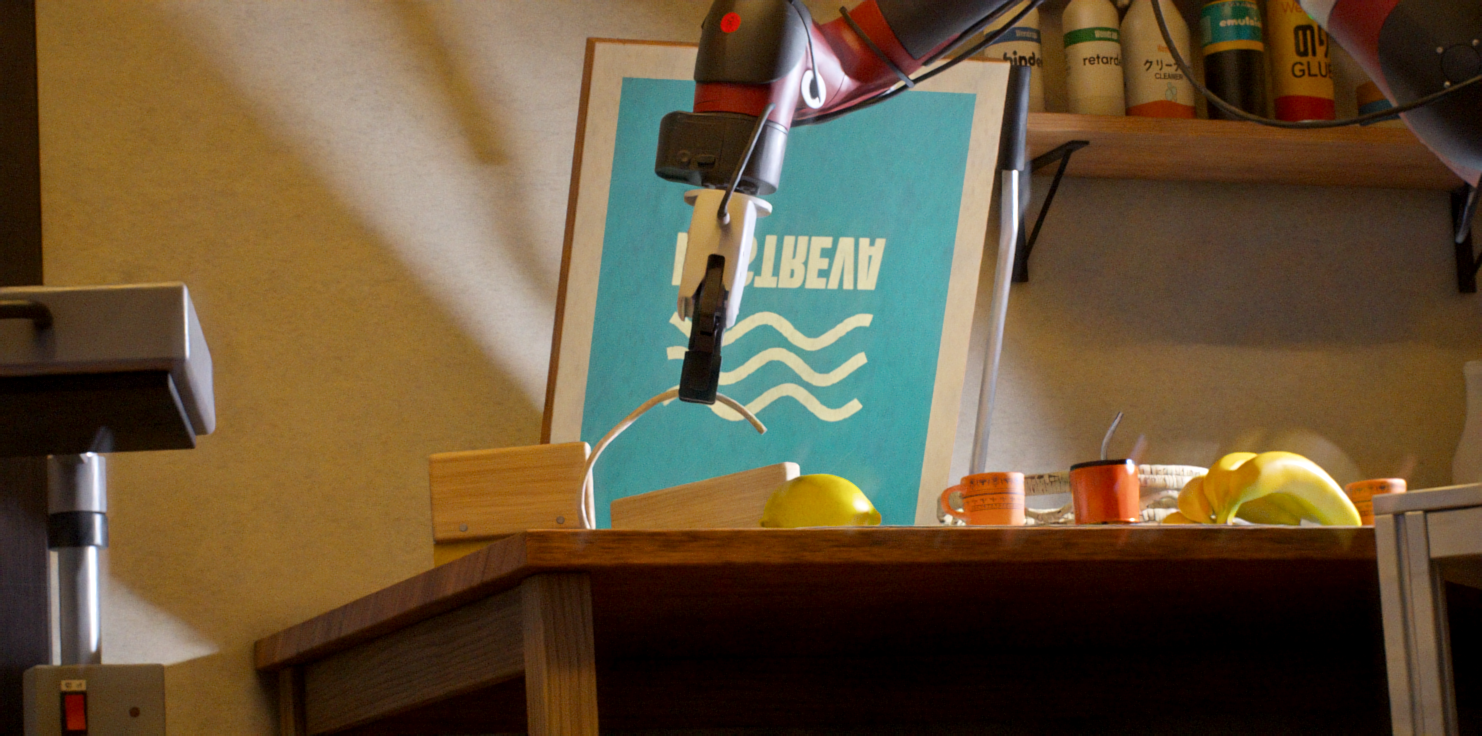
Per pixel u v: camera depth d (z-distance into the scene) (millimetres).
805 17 3113
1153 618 3577
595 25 3862
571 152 3825
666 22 3894
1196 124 3889
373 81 3754
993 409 3963
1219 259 4107
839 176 3584
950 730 3876
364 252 3717
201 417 2786
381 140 3746
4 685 3493
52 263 3590
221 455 3621
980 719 3834
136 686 3333
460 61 3795
